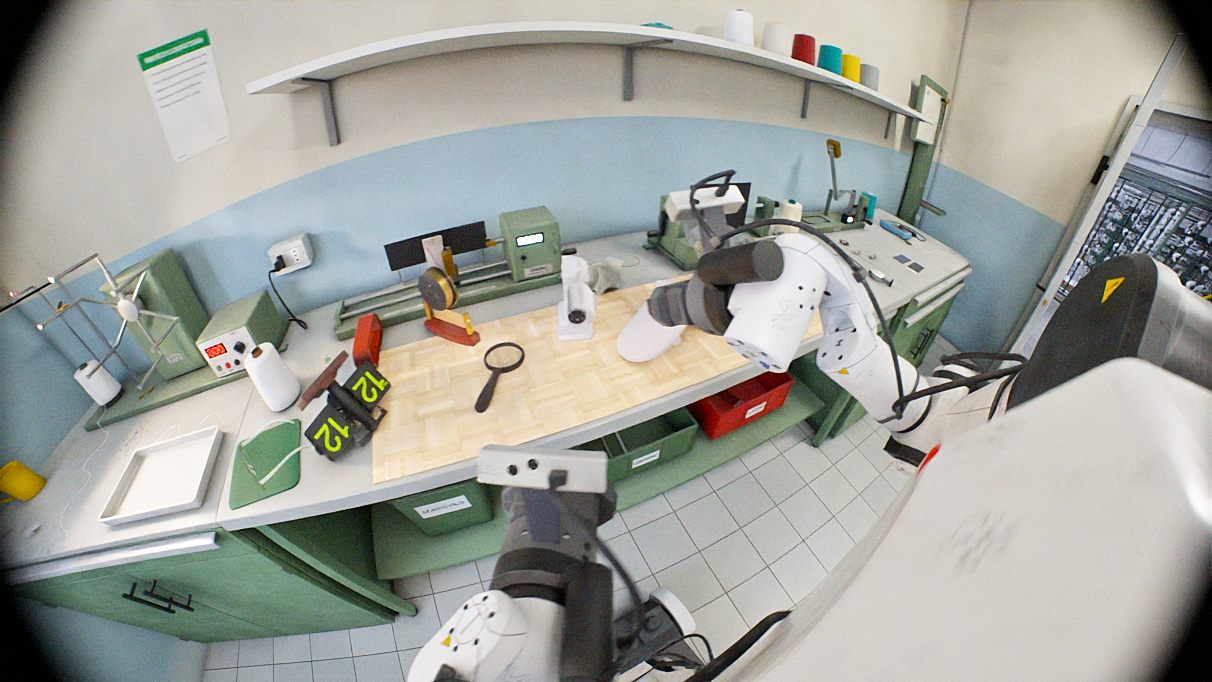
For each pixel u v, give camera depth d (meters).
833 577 0.091
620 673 0.764
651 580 1.145
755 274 0.278
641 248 1.150
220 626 0.541
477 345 0.773
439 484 0.543
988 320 1.822
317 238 0.805
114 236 0.418
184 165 0.474
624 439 1.384
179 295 0.548
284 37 0.460
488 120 0.850
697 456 1.330
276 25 0.431
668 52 0.906
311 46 0.511
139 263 0.456
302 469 0.493
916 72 1.294
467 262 1.071
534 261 0.911
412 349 0.760
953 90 1.510
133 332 0.463
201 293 0.663
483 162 0.916
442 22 0.633
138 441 0.432
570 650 0.168
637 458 1.201
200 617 0.477
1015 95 1.116
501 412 0.631
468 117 0.822
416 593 1.036
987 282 1.775
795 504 1.351
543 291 0.947
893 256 1.237
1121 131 0.628
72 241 0.340
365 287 0.958
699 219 0.355
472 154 0.889
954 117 1.602
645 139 1.067
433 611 0.992
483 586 1.100
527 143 0.935
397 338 0.793
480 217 1.007
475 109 0.817
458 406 0.638
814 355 0.970
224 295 0.714
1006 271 1.601
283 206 0.703
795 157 1.345
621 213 1.196
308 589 0.586
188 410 0.543
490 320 0.848
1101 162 0.765
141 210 0.444
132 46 0.256
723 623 0.993
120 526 0.277
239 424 0.544
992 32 1.050
